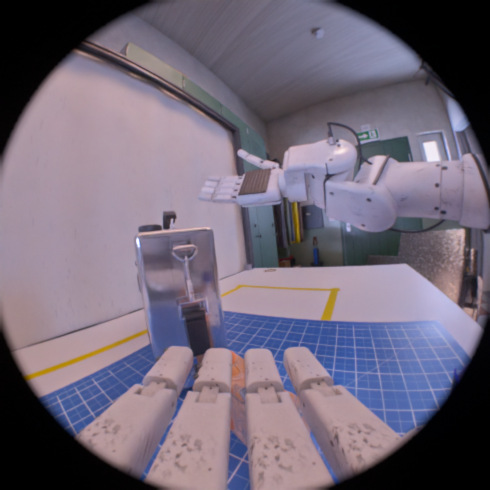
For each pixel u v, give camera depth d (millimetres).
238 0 914
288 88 2081
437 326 196
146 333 323
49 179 300
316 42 1346
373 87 1927
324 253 2608
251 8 996
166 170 583
